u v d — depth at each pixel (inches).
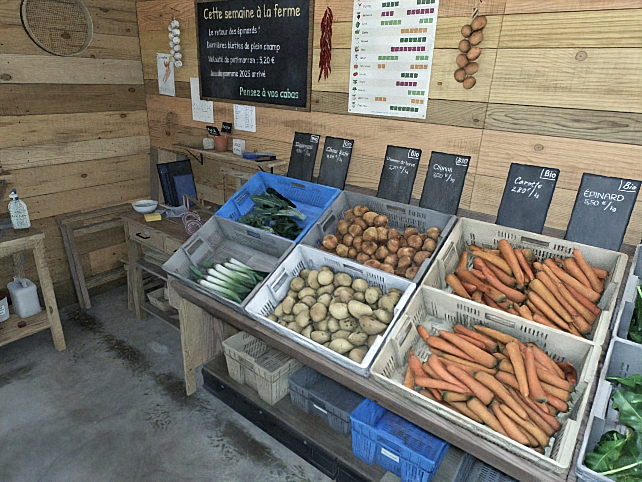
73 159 124.24
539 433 47.80
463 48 70.88
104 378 103.55
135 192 142.47
